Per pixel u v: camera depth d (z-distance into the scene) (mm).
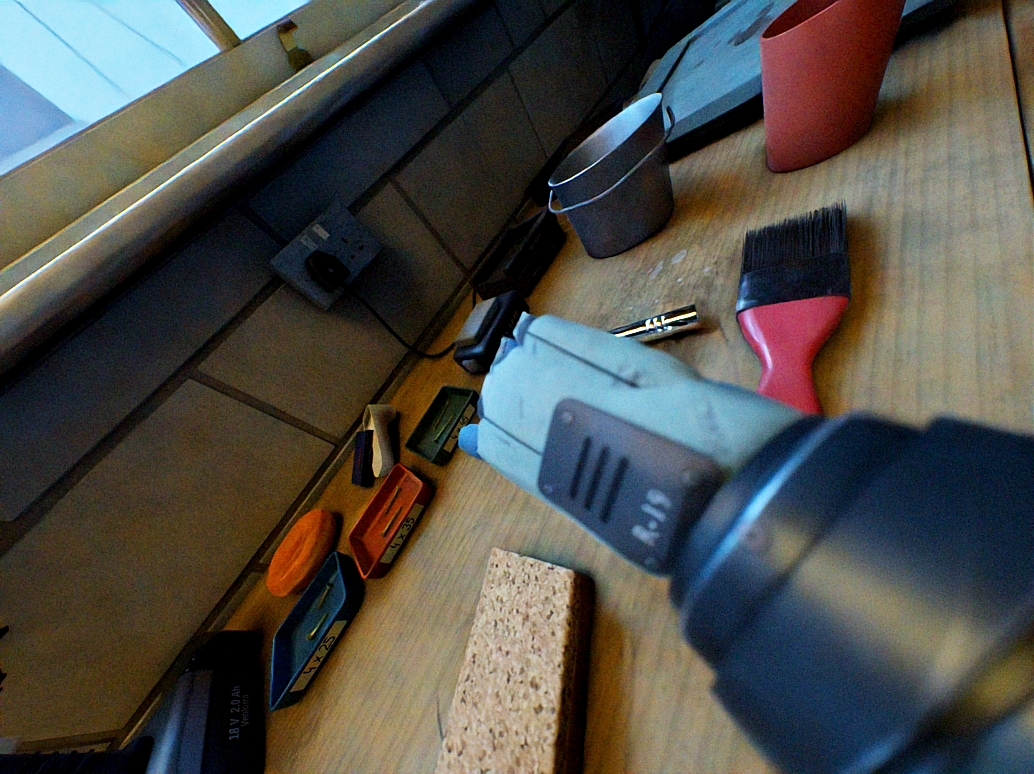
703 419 58
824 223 184
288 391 433
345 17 506
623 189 281
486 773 118
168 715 228
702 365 194
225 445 392
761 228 231
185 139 402
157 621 369
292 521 457
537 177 658
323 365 459
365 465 380
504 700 129
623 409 67
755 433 54
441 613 207
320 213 432
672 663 123
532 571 155
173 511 367
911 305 144
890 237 168
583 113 817
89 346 309
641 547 63
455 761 127
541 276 438
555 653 128
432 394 433
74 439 310
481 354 328
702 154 354
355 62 402
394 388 544
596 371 74
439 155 546
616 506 66
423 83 509
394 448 406
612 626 143
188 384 362
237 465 403
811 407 134
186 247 348
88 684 338
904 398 127
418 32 454
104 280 291
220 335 378
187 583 384
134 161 375
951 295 137
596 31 811
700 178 326
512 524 213
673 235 296
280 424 431
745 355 180
